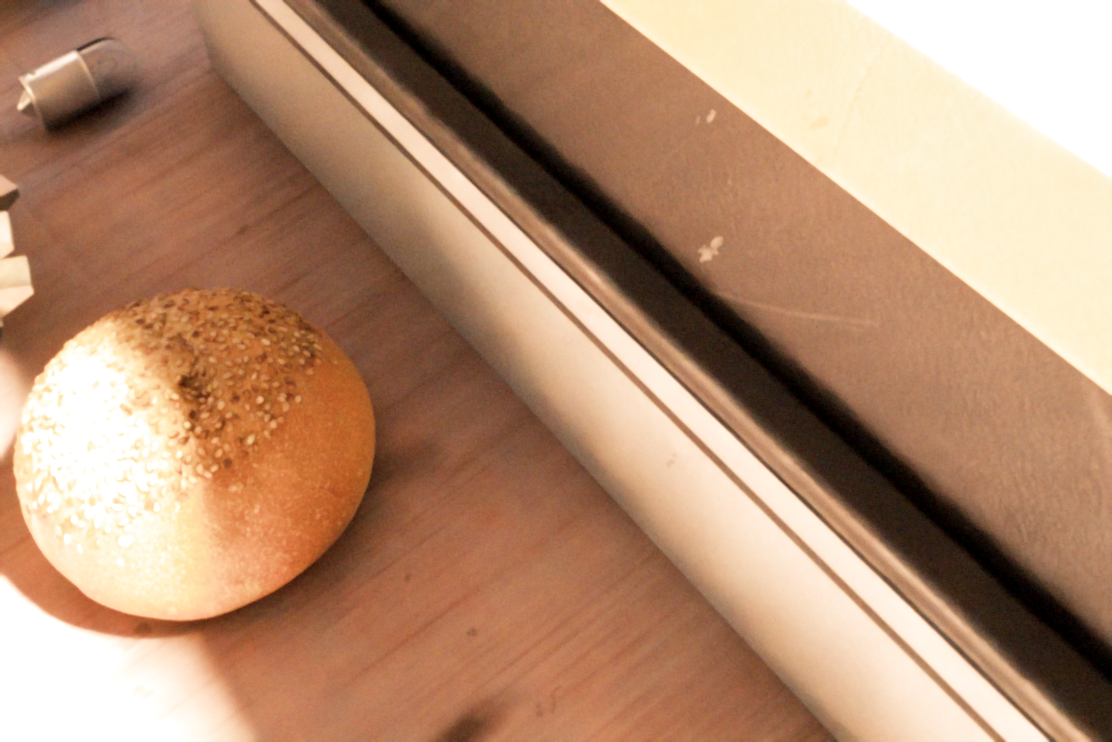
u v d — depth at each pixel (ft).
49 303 1.391
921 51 0.602
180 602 1.117
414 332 1.310
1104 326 0.586
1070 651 0.731
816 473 0.814
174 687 1.125
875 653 0.922
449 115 1.031
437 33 1.052
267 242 1.402
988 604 0.752
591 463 1.179
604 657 1.093
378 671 1.110
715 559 1.062
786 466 0.829
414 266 1.320
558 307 0.996
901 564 0.776
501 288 1.169
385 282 1.351
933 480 0.782
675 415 0.920
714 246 0.862
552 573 1.142
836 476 0.810
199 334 1.163
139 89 1.567
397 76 1.064
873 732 0.976
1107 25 0.585
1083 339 0.600
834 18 0.638
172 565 1.106
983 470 0.740
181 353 1.152
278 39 1.348
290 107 1.411
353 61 1.108
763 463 0.847
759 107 0.717
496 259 1.149
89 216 1.457
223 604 1.123
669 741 1.046
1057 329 0.610
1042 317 0.614
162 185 1.471
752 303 0.855
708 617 1.101
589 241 0.941
